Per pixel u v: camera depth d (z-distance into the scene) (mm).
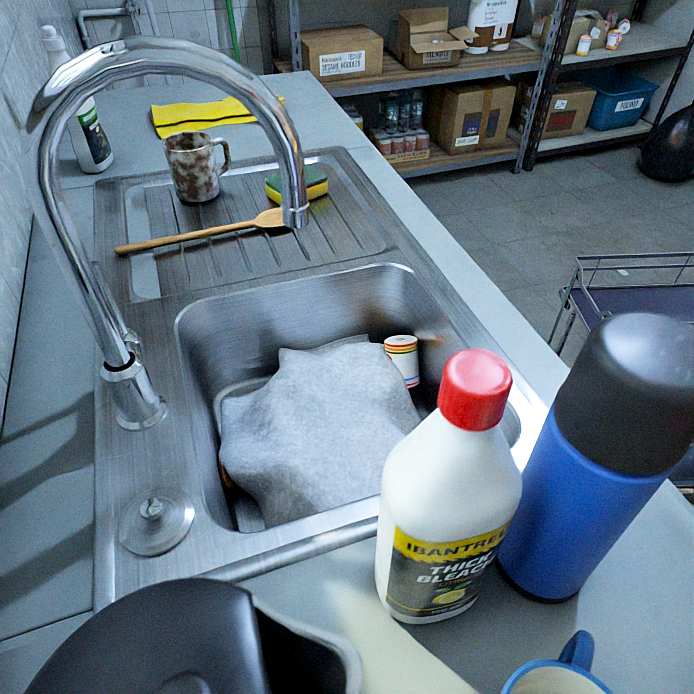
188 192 897
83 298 453
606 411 285
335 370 791
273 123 405
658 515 499
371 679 403
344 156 1032
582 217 2500
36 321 692
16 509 503
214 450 700
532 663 329
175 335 670
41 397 601
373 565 464
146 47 349
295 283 754
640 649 420
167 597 234
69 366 635
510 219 2491
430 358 765
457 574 362
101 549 471
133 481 521
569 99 2705
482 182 2750
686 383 264
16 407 590
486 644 421
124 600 235
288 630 240
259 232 852
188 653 216
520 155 2747
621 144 3056
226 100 1199
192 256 804
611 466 302
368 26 2506
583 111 2773
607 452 298
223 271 777
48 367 633
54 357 645
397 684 401
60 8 1829
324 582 454
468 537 324
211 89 1293
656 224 2452
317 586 451
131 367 519
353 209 903
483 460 292
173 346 655
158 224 868
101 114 1178
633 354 278
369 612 437
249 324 773
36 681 214
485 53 2487
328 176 988
